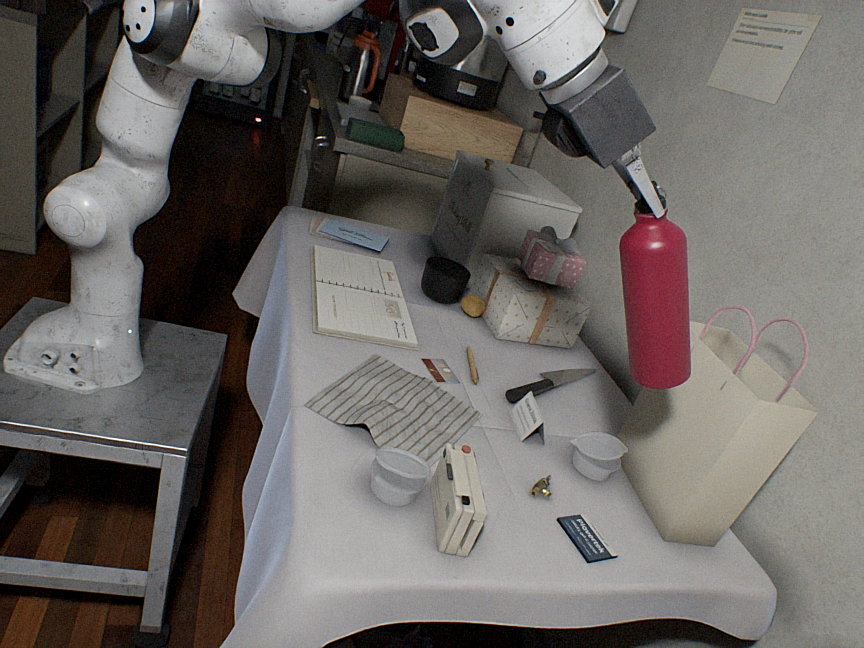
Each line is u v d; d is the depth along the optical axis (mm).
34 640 1244
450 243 1639
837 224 952
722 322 1139
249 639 711
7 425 974
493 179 1486
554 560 821
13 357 1091
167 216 3160
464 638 1544
